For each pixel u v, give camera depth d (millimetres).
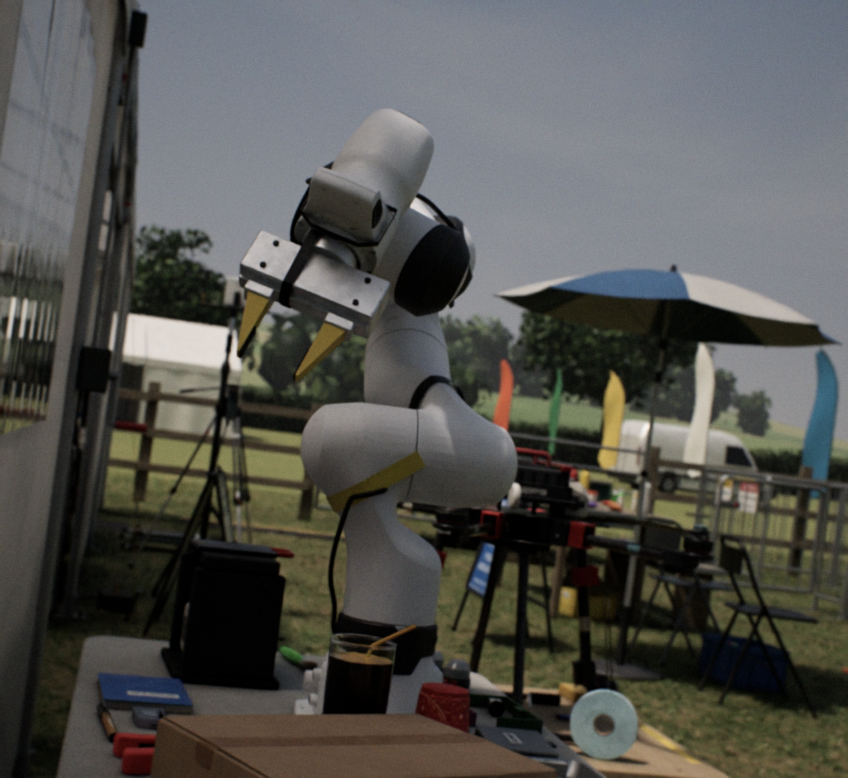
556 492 2988
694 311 7713
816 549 11897
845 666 8572
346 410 1615
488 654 7194
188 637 1811
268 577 1838
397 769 1116
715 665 7292
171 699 1653
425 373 1704
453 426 1623
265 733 1184
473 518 3092
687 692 6822
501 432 1643
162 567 9031
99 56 3163
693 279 6804
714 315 7691
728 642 7268
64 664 5523
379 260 1345
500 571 7418
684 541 2702
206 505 7368
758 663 7120
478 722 1809
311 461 1606
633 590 9190
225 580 1822
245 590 1829
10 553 2536
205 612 1815
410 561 1598
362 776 1081
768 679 7136
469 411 1660
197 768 1129
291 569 9885
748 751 5516
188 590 1971
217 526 12386
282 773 1058
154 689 1697
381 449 1593
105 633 6338
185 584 1970
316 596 8595
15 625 2933
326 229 1319
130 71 3803
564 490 2992
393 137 1374
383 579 1596
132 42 3789
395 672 1591
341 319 1291
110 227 3794
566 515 3041
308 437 1611
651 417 7207
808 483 14800
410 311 1466
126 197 6671
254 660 1834
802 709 6757
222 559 1821
